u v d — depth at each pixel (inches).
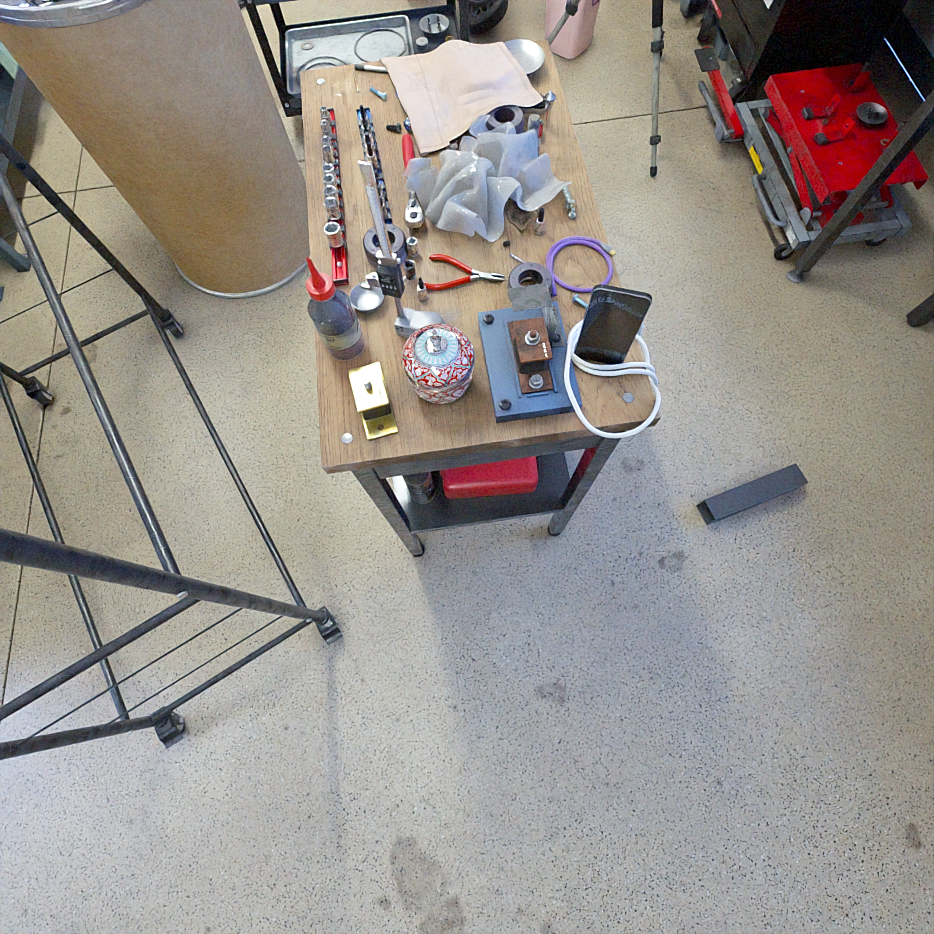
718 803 52.41
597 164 81.52
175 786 54.30
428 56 39.60
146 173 55.84
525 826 52.22
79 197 82.31
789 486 60.46
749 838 51.34
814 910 49.29
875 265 73.66
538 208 35.32
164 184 57.13
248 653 58.53
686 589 59.50
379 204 23.51
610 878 50.58
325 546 62.37
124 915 50.70
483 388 30.84
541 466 52.47
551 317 29.31
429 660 57.73
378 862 51.56
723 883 50.19
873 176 57.57
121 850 52.52
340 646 58.50
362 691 56.86
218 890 51.16
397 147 37.59
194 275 72.32
